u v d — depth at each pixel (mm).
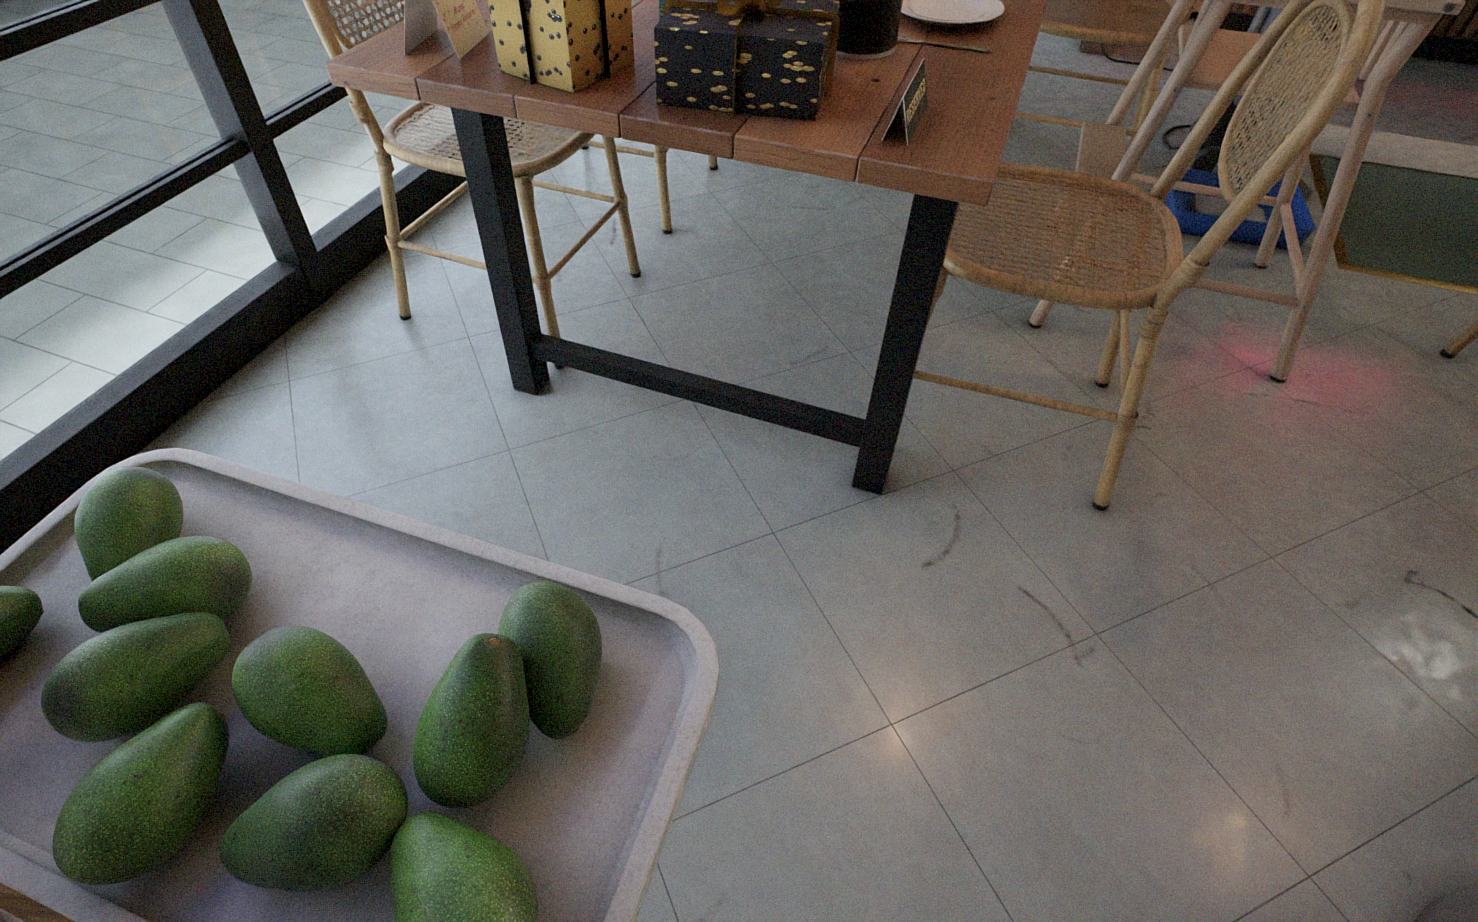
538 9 962
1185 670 1274
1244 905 1041
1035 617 1341
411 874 349
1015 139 2576
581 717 427
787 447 1617
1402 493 1531
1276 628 1327
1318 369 1785
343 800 364
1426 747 1187
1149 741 1193
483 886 340
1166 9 2114
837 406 1701
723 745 1189
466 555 520
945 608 1353
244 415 1683
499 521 1484
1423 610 1351
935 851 1086
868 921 1028
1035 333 1875
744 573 1403
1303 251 2118
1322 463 1586
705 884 1058
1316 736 1198
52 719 406
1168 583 1389
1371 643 1307
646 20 1198
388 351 1830
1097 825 1110
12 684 464
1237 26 3196
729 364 1798
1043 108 2740
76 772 429
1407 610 1351
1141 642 1308
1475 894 951
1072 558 1426
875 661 1285
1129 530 1469
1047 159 2481
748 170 2432
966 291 1993
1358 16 961
